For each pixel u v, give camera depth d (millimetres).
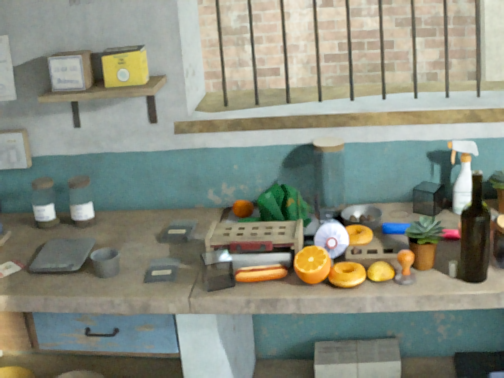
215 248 2301
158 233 2528
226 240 2216
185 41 2577
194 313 2126
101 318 2232
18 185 2778
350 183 2594
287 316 2796
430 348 2759
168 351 2236
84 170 2718
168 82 2567
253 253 2294
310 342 2819
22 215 2783
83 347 2277
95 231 2588
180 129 2613
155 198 2714
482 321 2694
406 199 2584
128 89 2418
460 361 2688
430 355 2769
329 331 2793
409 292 2024
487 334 2708
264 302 2083
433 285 2044
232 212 2631
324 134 2550
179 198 2701
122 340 2247
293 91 2796
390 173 2562
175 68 2547
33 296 2190
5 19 2570
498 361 2660
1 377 2837
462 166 2405
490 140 2473
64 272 2318
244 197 2665
